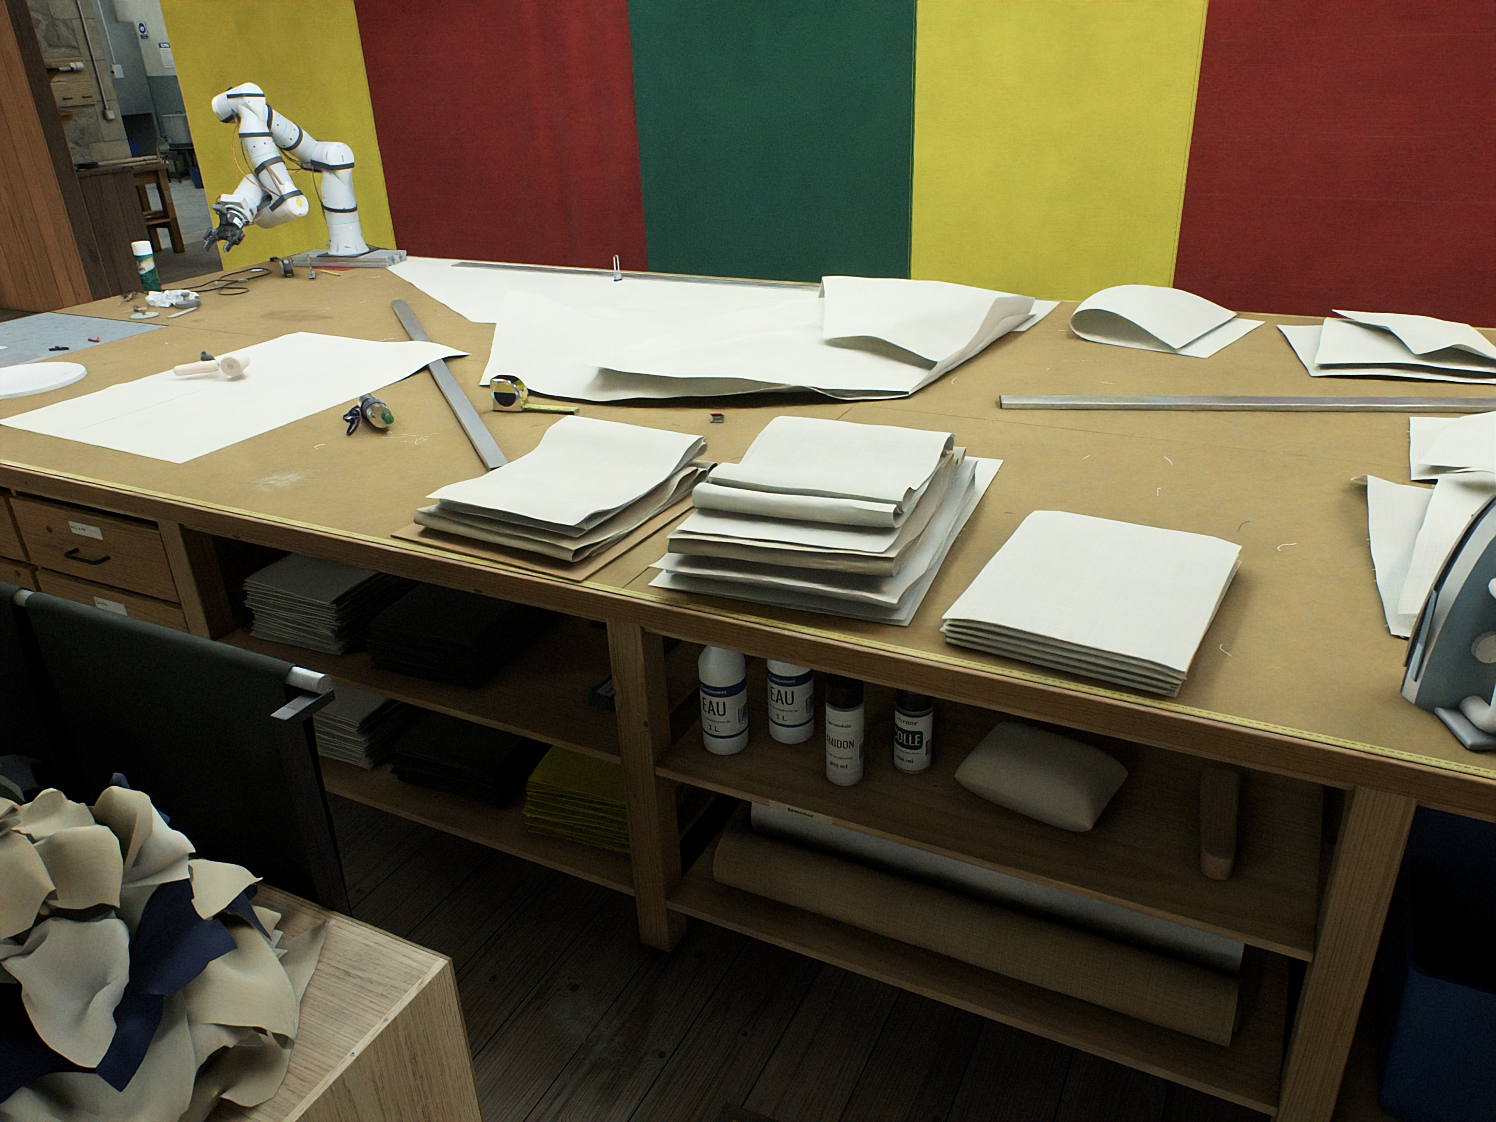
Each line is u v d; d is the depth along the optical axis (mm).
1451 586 1387
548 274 4221
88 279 7415
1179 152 4131
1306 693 1480
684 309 3536
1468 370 2702
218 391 2949
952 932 1915
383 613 2341
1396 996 1638
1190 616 1584
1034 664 1570
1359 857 1461
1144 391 2673
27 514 2606
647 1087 1915
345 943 1269
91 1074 993
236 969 1122
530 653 2381
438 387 2917
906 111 4516
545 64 5179
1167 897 1660
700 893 2142
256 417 2734
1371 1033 1798
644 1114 1868
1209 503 2057
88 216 7347
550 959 2187
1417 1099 1625
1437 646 1406
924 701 1893
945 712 2122
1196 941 1884
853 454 1977
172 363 3234
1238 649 1587
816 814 1869
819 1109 1864
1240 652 1580
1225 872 1678
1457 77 3679
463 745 2434
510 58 5237
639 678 1922
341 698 2574
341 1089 1114
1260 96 3948
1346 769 1368
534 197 5479
